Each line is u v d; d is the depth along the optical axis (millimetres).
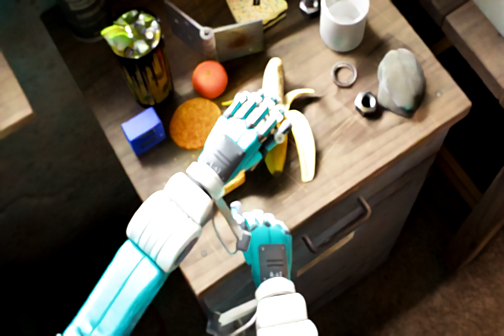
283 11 1057
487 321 1781
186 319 1801
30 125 1319
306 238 1081
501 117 1741
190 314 1805
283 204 974
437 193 1771
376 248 1556
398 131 1011
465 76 1785
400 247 1857
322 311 1800
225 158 714
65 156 1476
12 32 1102
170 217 693
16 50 1139
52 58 1208
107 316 718
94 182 1638
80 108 1373
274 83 999
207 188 710
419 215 1888
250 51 1055
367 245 1463
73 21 1031
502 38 1156
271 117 726
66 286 1839
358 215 1202
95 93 1045
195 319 1800
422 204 1798
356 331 1780
